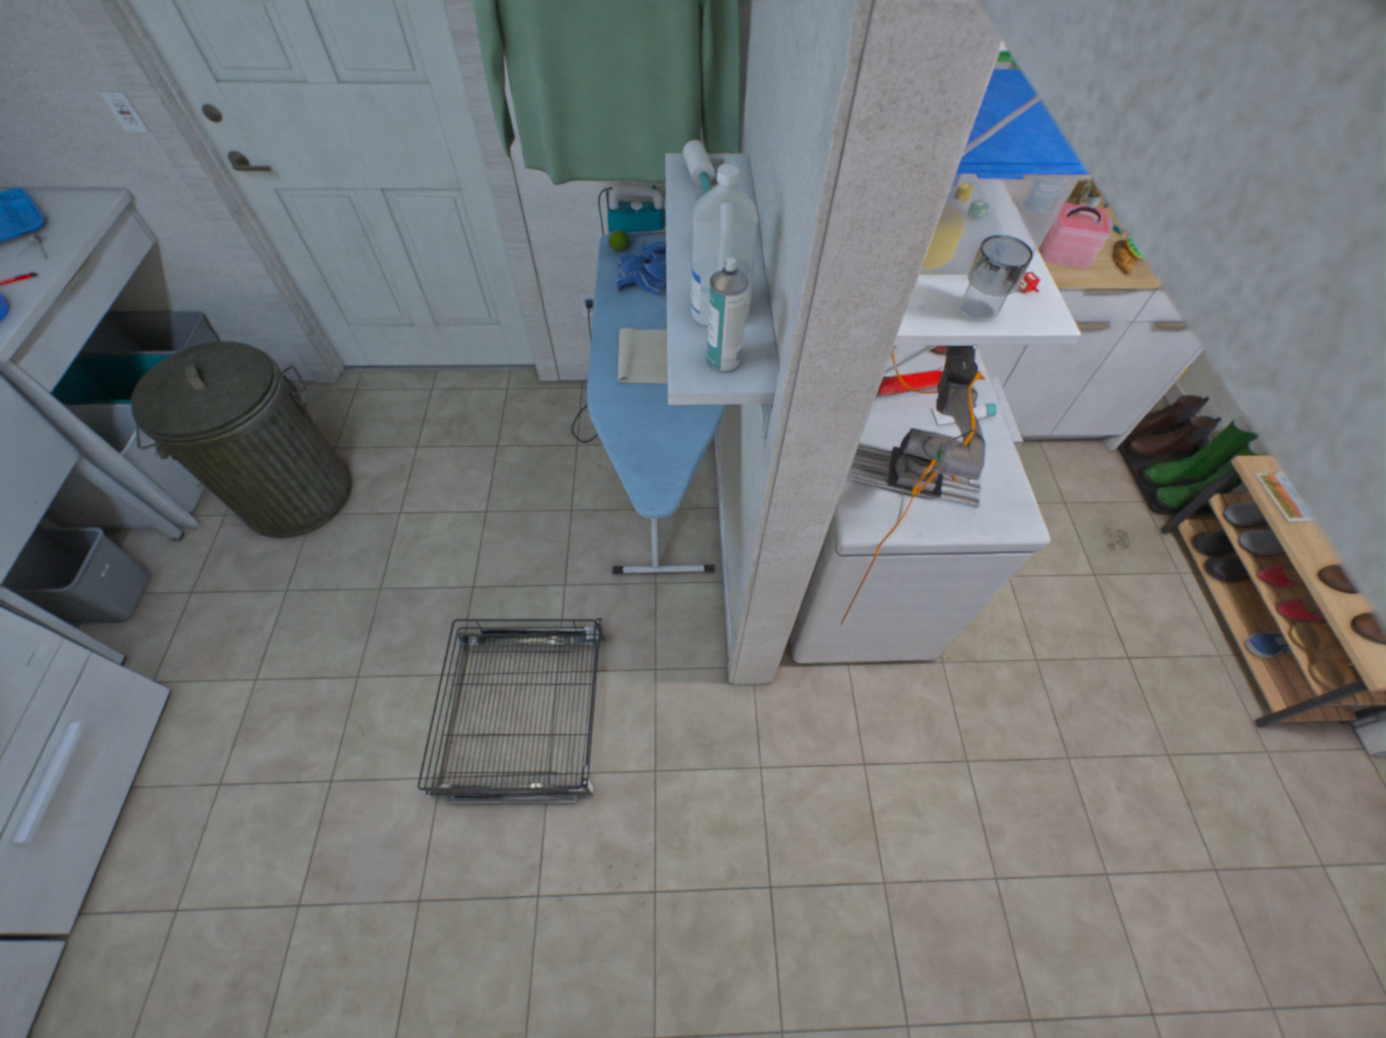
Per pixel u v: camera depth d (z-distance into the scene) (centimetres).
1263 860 198.6
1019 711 221.7
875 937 185.2
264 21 188.8
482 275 263.7
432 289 267.6
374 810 199.8
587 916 186.2
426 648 228.5
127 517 245.2
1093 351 235.3
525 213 232.2
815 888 191.5
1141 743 216.9
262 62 197.5
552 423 286.0
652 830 198.8
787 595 166.6
